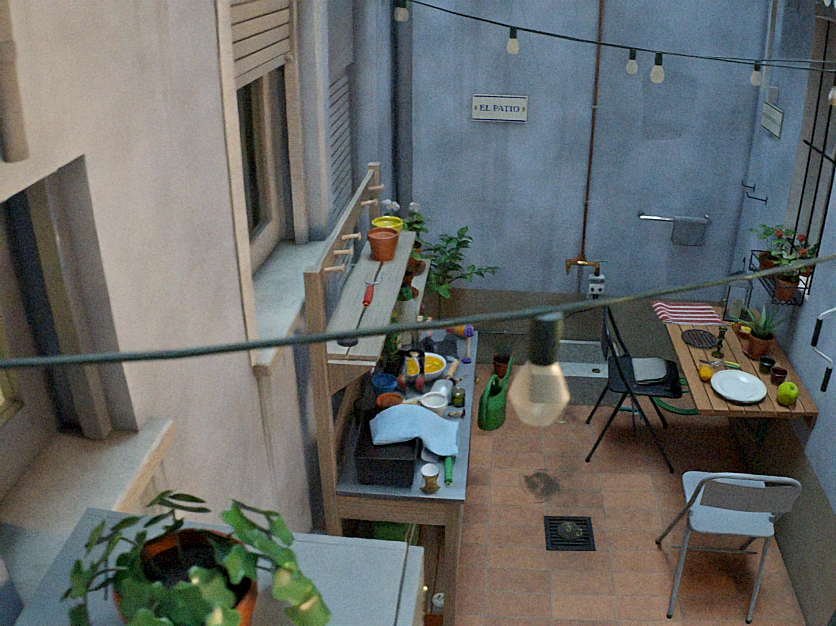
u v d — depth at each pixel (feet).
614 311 14.706
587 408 14.077
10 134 2.424
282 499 6.952
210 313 4.941
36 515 3.258
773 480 8.213
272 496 6.607
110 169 3.440
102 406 3.790
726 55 12.196
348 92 11.006
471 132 13.306
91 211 3.313
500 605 9.813
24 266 3.485
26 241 3.417
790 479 8.192
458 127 13.284
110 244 3.502
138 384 3.889
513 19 12.300
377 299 8.216
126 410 3.843
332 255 7.442
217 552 2.136
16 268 3.422
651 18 12.051
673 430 13.421
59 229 3.284
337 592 2.645
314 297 6.735
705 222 13.377
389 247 9.050
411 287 11.650
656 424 13.596
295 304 6.828
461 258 13.781
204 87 4.543
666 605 9.724
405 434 7.987
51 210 3.204
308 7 7.048
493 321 1.501
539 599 9.902
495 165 13.555
